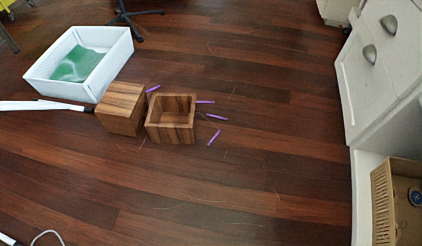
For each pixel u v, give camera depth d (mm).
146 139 823
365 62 672
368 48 612
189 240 632
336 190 714
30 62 1102
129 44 1041
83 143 811
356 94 716
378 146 643
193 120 733
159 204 692
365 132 626
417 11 395
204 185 730
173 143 813
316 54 1113
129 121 719
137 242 623
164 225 656
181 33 1197
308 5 1447
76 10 1433
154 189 720
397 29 481
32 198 680
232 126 857
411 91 441
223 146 810
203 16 1305
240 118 877
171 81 986
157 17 1306
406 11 438
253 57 1082
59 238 608
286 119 876
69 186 714
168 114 869
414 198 574
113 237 628
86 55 1074
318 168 761
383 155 674
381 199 538
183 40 1158
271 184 731
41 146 799
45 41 1216
